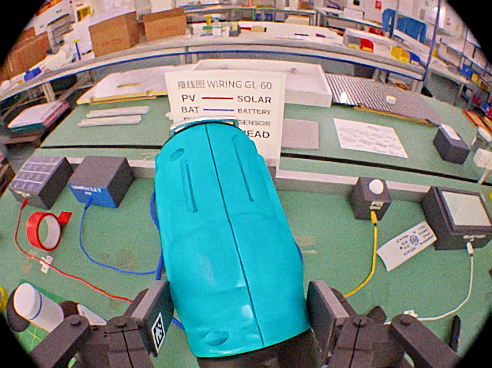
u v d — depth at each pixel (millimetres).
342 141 706
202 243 106
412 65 1744
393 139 724
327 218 516
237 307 94
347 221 508
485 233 368
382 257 433
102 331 68
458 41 3202
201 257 104
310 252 462
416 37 2445
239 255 111
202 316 96
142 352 52
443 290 365
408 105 884
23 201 538
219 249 104
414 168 626
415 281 393
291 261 114
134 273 427
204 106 468
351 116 815
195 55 2127
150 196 568
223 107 465
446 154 633
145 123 802
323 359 301
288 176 548
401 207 527
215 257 102
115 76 1130
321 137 719
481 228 372
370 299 383
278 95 431
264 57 3641
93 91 1013
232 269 99
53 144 769
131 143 723
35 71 2264
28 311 144
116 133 772
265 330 90
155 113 847
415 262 423
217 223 111
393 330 65
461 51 3213
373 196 463
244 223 111
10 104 3580
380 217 492
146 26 2066
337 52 1912
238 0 6007
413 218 502
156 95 939
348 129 753
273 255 108
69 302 242
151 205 535
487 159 467
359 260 442
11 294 339
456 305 332
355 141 708
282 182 557
